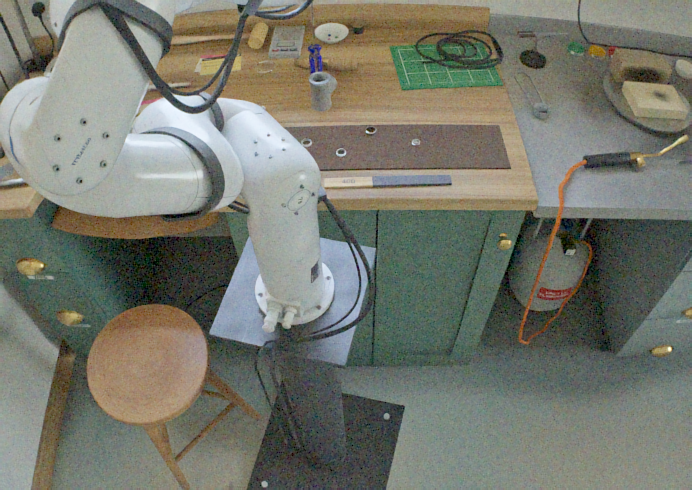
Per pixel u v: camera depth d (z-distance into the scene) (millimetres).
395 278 1334
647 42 1367
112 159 423
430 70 1269
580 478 1583
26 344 1562
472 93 1224
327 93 1165
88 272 1443
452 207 1066
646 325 1539
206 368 1262
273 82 1263
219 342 1910
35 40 1384
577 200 1063
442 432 1705
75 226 1237
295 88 1246
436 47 1316
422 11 1356
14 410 1458
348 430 1708
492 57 1307
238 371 1846
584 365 1809
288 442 1690
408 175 1072
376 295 1397
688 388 1724
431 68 1274
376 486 1601
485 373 1814
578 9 1285
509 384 1787
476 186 1061
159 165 529
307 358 839
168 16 406
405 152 1112
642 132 1181
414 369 1834
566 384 1774
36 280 1376
